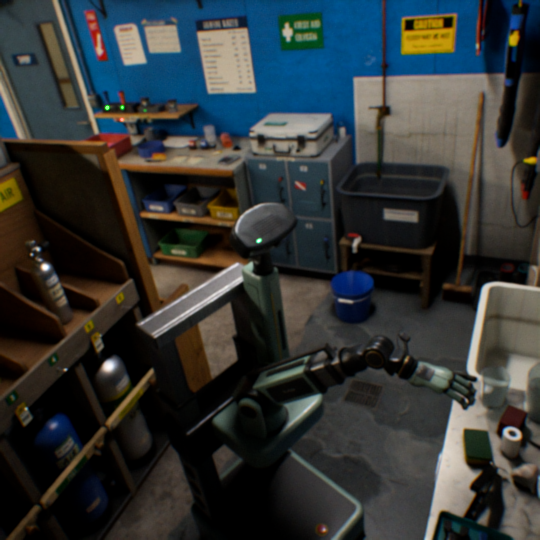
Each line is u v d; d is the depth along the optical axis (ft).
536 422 4.774
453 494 4.296
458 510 4.176
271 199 11.552
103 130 14.578
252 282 5.262
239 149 11.924
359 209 10.270
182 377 5.317
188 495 7.948
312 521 6.434
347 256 11.016
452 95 10.092
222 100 12.383
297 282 12.382
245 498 6.819
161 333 4.904
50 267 6.259
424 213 9.741
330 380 4.653
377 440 8.318
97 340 6.649
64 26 13.108
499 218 11.046
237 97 12.164
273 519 6.523
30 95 15.400
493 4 8.994
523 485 4.224
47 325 6.282
